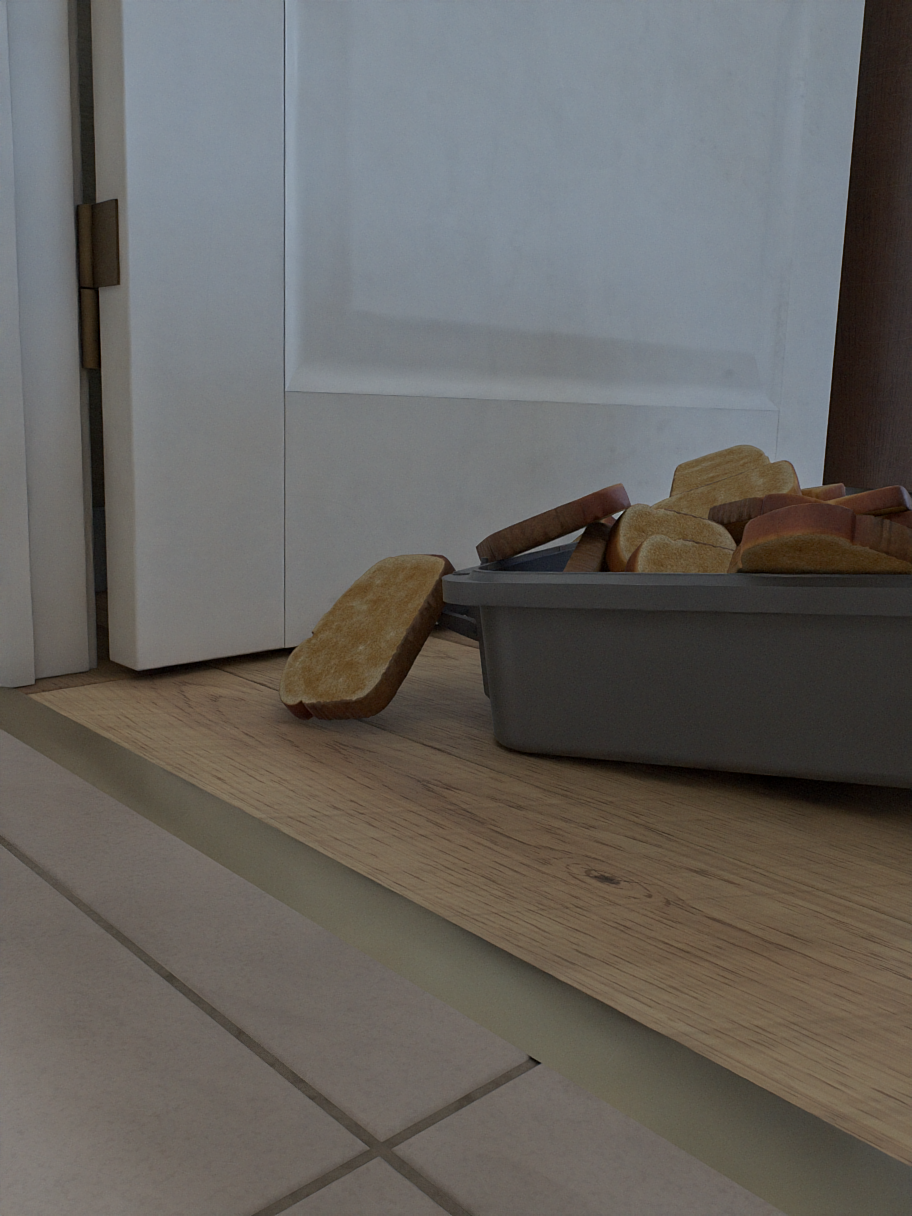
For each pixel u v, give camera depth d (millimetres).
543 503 944
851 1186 254
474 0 809
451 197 821
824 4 1139
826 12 1144
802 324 1204
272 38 694
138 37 633
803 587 478
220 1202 246
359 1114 278
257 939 367
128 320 656
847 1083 298
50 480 685
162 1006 325
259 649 757
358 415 788
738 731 510
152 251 659
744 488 783
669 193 1006
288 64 707
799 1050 313
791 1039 318
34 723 597
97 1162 258
